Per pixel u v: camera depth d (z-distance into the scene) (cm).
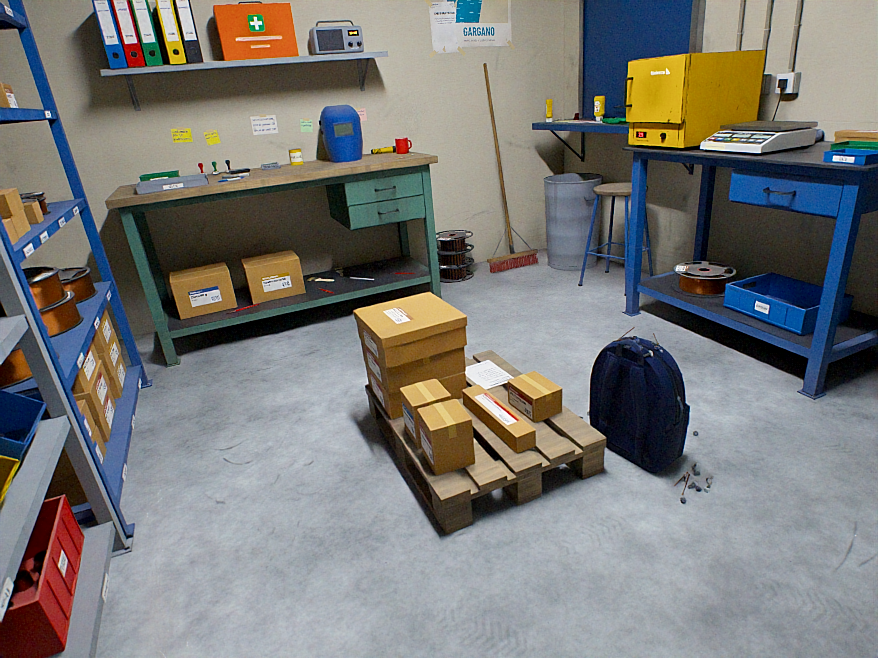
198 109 308.7
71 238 303.9
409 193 313.9
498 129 389.5
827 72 233.8
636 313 303.1
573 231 370.6
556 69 392.4
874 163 178.3
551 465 171.8
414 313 202.3
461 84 367.3
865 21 215.9
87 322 197.7
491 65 371.4
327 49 310.0
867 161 176.7
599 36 349.4
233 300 311.1
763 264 284.9
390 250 386.5
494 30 363.9
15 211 156.1
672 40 299.2
